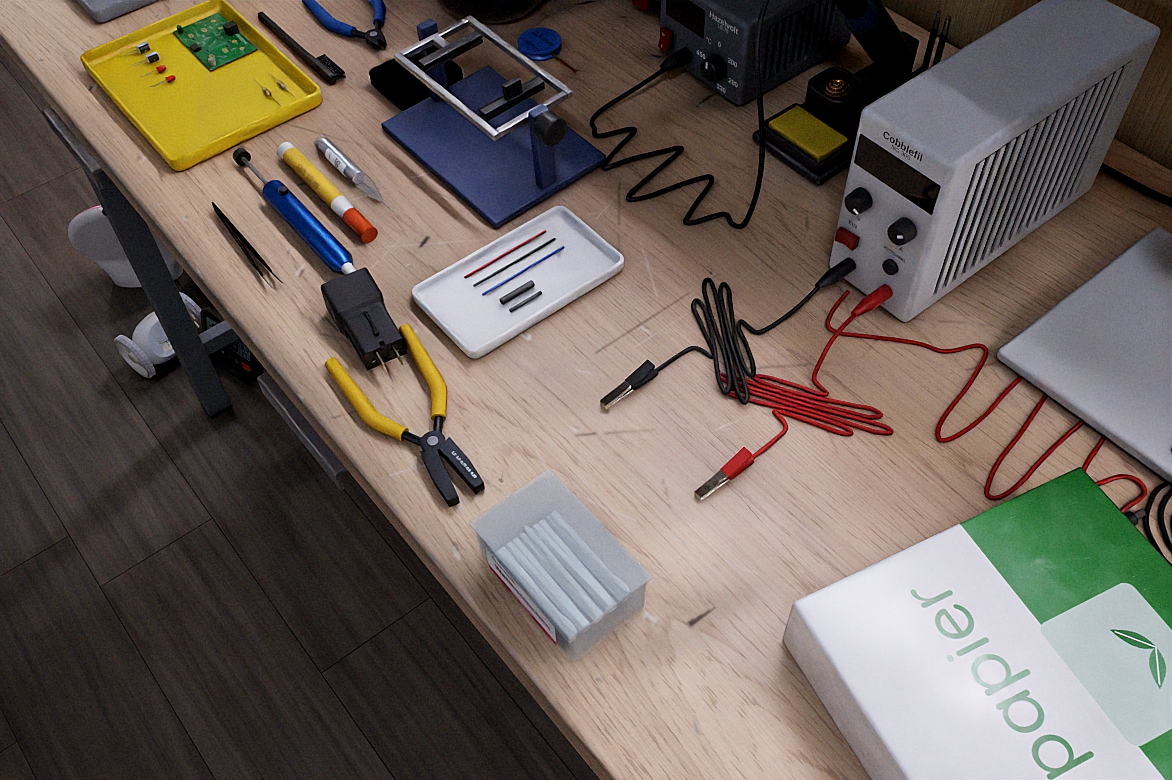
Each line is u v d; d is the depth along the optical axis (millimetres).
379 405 794
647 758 634
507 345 826
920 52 1033
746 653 671
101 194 1467
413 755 1507
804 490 742
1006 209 815
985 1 999
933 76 754
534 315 828
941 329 825
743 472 752
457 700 1554
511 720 1534
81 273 2086
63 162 2284
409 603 1648
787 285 856
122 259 2025
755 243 885
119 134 989
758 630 680
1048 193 841
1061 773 572
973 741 583
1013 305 838
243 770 1500
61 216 2184
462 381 806
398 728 1531
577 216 909
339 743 1520
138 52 1058
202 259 889
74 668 1597
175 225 915
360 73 1034
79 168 2271
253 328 843
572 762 1496
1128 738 582
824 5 965
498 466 760
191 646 1614
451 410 790
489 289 853
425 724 1534
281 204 901
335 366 803
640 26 1069
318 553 1704
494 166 936
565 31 1067
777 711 649
